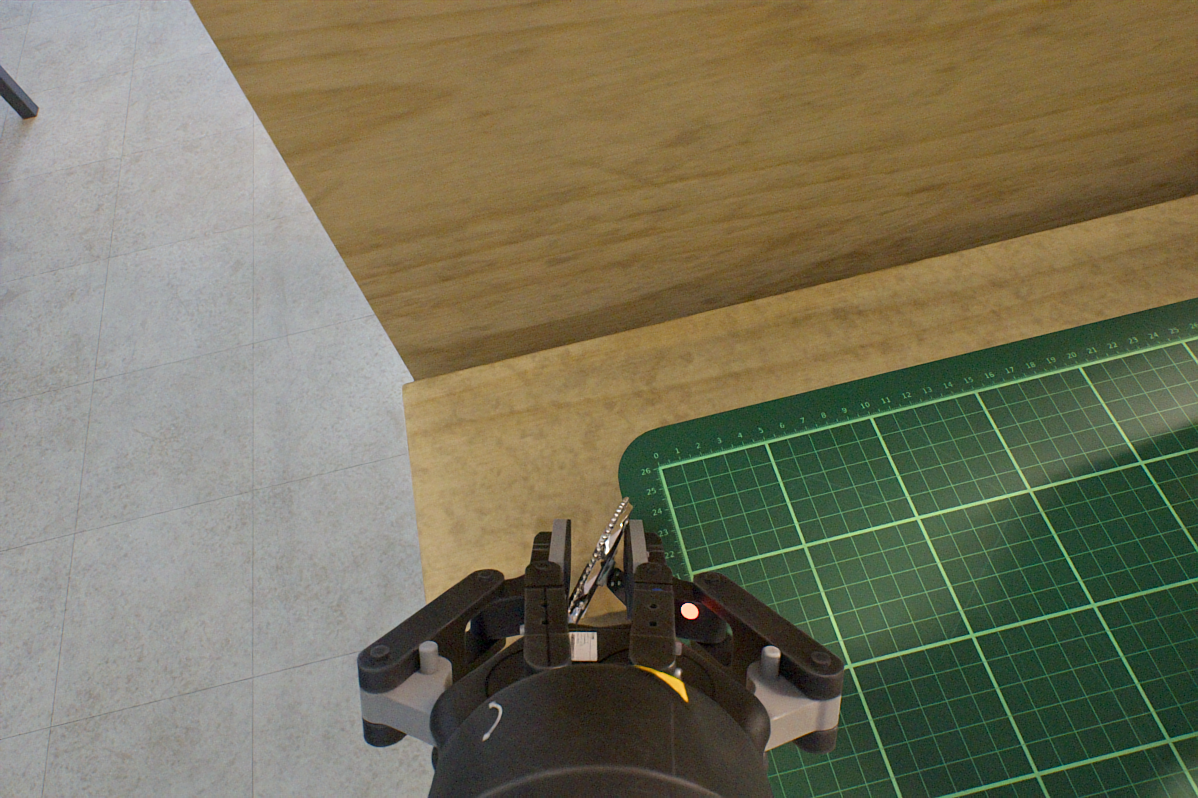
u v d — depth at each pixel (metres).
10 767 1.076
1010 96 0.325
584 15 0.249
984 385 0.343
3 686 1.133
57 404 1.375
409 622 0.214
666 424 0.352
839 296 0.377
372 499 1.223
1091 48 0.311
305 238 1.513
